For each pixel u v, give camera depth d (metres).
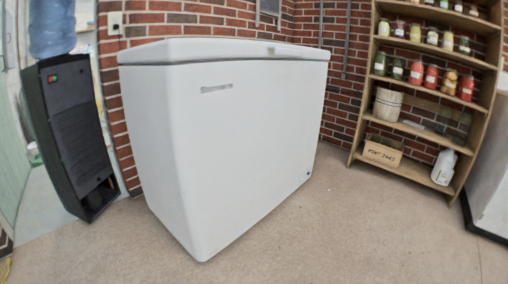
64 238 0.759
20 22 1.446
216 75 0.531
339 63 1.622
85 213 0.855
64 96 0.687
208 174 0.629
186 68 0.458
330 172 1.481
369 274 0.710
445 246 0.742
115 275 0.664
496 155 0.667
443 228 0.861
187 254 0.831
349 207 1.129
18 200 0.850
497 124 0.704
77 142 0.801
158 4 0.864
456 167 1.101
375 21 1.092
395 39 1.003
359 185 1.326
